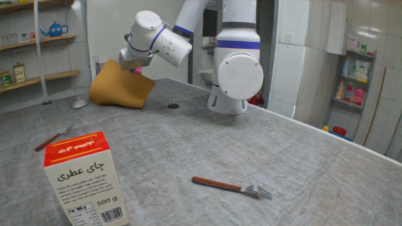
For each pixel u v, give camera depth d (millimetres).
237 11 553
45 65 1243
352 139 2011
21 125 665
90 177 252
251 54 591
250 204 384
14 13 917
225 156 554
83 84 1525
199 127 725
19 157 461
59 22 1203
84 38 1396
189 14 696
